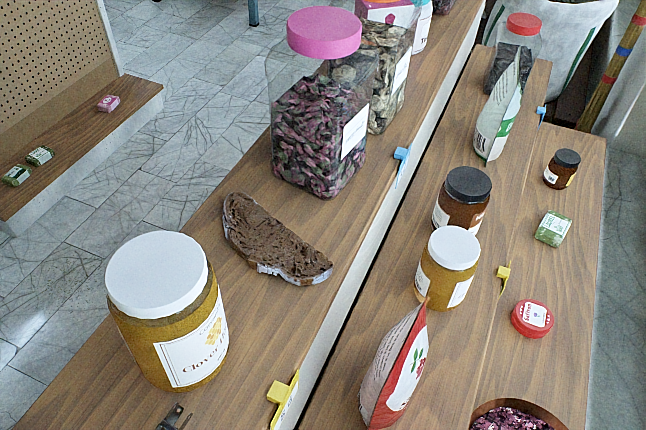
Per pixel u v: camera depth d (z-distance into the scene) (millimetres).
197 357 451
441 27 1026
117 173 1939
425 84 881
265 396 494
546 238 1098
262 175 709
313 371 646
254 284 583
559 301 1010
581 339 953
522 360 919
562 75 1781
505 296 1013
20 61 1716
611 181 1318
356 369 706
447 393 687
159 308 387
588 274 1058
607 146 1420
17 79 1728
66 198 1840
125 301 389
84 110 2003
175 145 2063
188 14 2839
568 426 840
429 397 682
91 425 470
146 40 2629
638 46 1456
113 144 2000
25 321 1494
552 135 1379
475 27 1234
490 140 975
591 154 1329
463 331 753
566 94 1931
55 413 476
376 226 753
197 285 403
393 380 536
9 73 1693
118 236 1726
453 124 1101
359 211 668
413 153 888
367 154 748
